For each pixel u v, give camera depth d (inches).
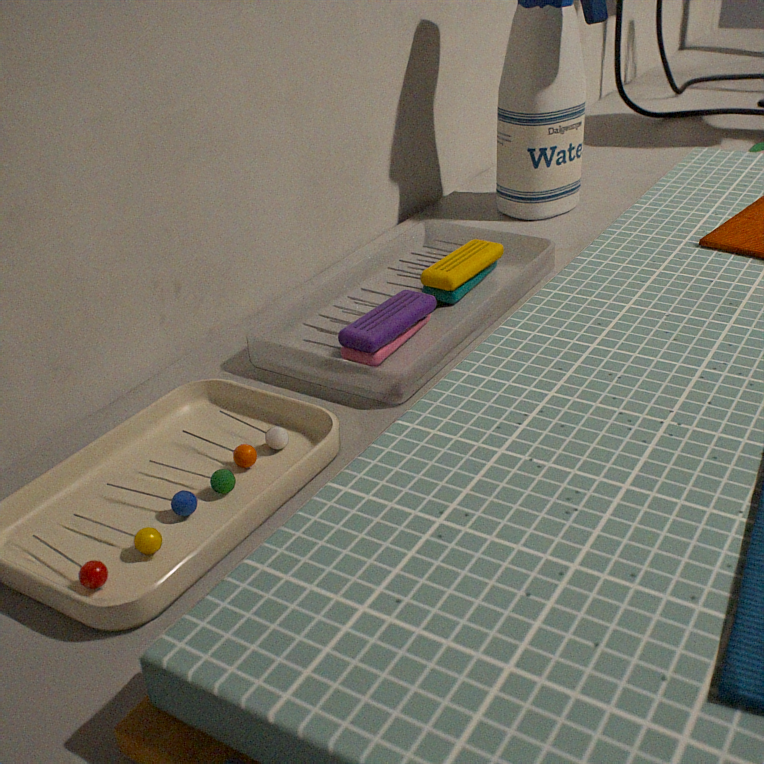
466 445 14.33
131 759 11.18
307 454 15.62
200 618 11.32
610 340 17.13
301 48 21.72
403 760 9.39
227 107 20.04
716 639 10.59
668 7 44.79
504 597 11.37
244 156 20.88
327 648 10.78
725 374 15.83
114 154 17.67
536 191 26.16
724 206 23.07
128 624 12.91
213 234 20.60
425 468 13.85
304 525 12.81
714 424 14.49
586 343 17.08
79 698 12.05
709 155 26.87
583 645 10.62
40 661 12.66
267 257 22.46
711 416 14.70
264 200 21.86
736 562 11.70
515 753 9.39
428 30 26.38
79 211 17.28
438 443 14.42
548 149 25.62
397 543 12.37
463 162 30.14
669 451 13.91
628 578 11.55
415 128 27.03
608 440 14.25
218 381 18.05
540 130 25.29
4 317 16.40
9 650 12.87
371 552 12.23
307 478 15.71
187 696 10.62
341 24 22.82
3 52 15.19
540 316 18.16
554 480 13.42
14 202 16.03
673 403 15.10
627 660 10.39
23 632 13.16
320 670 10.49
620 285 19.25
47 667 12.55
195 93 19.12
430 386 18.68
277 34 20.88
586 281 19.52
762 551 11.62
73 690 12.17
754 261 19.98
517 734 9.59
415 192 27.91
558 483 13.35
